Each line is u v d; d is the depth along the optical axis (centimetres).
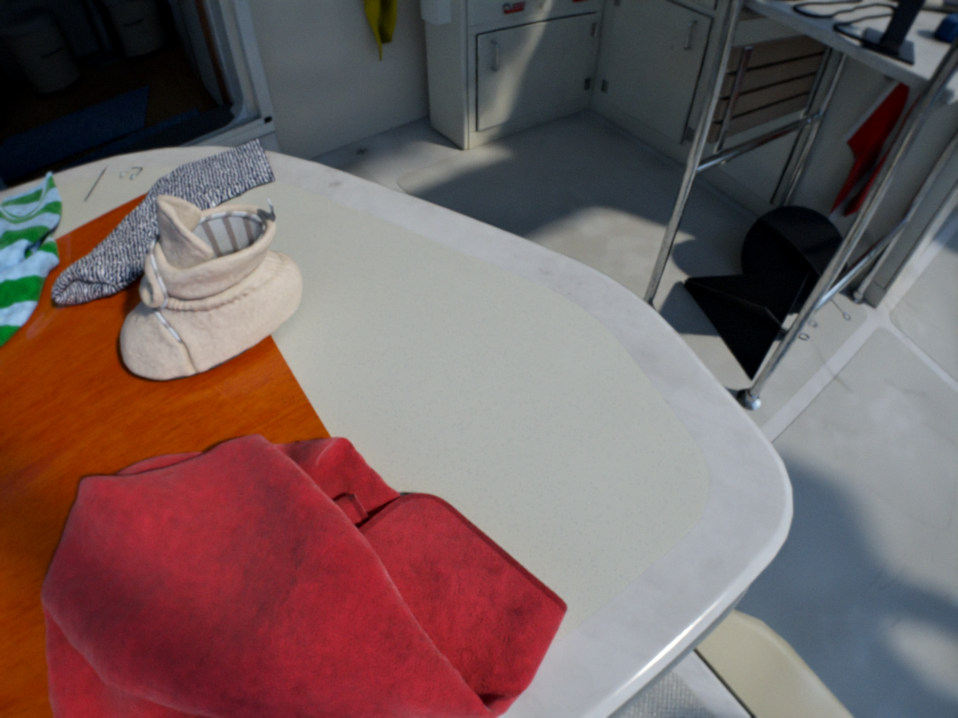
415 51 170.2
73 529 24.1
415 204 43.6
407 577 24.7
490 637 23.4
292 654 21.1
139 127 198.1
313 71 154.5
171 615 22.2
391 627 21.9
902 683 77.8
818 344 127.4
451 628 23.7
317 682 20.6
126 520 24.3
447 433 30.9
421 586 24.5
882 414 114.3
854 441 110.1
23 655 21.9
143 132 194.5
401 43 164.9
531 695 22.6
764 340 119.9
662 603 25.0
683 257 145.9
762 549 26.4
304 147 172.2
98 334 35.2
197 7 137.5
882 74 102.3
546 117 187.7
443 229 41.6
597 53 178.4
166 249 27.6
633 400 32.1
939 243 157.1
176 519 25.2
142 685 19.7
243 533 25.3
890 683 78.0
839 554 94.5
